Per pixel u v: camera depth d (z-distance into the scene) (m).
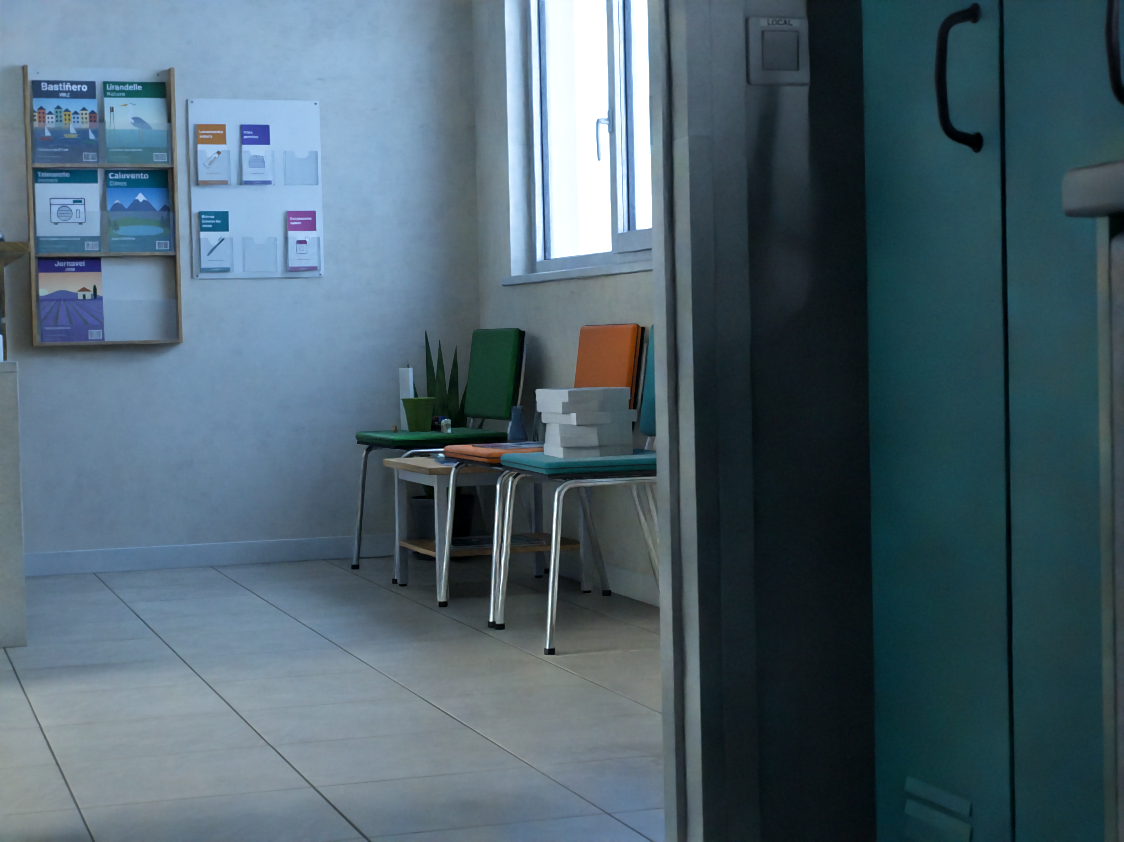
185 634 5.561
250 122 7.244
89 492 7.117
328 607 6.055
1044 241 1.966
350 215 7.374
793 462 2.466
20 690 4.714
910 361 2.227
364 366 7.407
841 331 2.480
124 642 5.437
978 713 2.116
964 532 2.130
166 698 4.560
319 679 4.767
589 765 3.743
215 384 7.242
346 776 3.699
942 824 2.190
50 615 6.021
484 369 6.995
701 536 2.419
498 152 7.246
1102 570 1.721
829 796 2.494
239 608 6.079
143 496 7.175
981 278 2.080
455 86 7.481
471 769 3.733
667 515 2.468
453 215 7.493
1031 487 2.004
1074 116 1.910
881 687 2.318
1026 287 2.000
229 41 7.220
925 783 2.228
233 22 7.222
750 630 2.442
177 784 3.665
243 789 3.611
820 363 2.473
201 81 7.194
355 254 7.384
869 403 2.322
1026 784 2.032
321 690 4.616
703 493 2.418
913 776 2.254
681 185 2.422
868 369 2.322
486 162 7.389
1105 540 1.716
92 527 7.124
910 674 2.252
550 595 5.057
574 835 3.222
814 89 2.459
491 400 6.898
